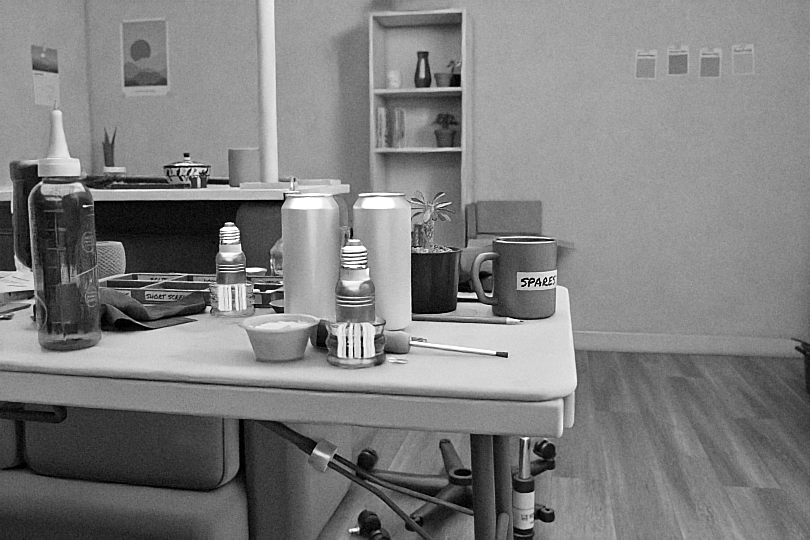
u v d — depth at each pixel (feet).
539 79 12.167
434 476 6.963
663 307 12.267
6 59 11.614
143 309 3.027
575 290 12.517
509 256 3.028
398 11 11.524
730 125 11.677
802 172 11.555
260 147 5.532
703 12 11.527
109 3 13.478
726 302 12.055
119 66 13.605
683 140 11.851
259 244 5.482
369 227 2.734
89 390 2.387
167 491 5.672
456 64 12.032
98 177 6.855
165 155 13.659
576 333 12.559
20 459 6.037
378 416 2.200
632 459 7.846
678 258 12.114
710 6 11.494
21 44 11.940
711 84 11.650
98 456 5.754
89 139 13.850
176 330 2.890
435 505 6.335
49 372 2.406
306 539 5.818
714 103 11.680
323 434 6.136
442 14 11.509
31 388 2.432
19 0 11.845
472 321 2.987
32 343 2.677
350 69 12.764
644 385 10.518
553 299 3.084
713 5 11.483
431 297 3.157
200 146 13.499
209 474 5.599
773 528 6.255
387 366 2.348
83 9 13.522
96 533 5.343
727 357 11.997
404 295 2.797
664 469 7.567
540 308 3.041
